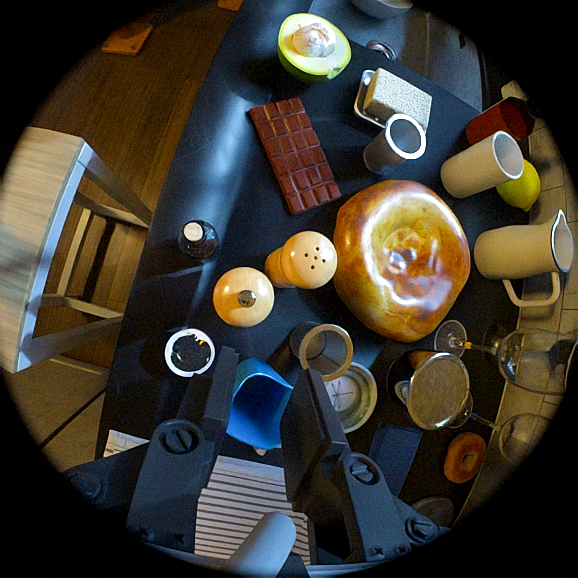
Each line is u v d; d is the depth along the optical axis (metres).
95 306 0.971
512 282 0.435
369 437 0.360
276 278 0.291
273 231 0.341
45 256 0.411
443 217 0.356
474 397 0.406
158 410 0.301
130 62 1.148
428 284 0.359
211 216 0.324
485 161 0.322
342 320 0.357
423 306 0.340
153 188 1.163
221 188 0.328
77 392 0.742
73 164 0.410
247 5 0.345
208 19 1.243
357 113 0.359
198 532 0.296
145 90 1.164
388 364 0.371
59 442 0.495
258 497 0.315
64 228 1.068
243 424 0.251
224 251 0.326
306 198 0.344
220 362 0.088
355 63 0.380
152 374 0.301
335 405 0.342
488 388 0.414
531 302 0.342
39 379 0.729
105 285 1.103
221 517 0.305
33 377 0.722
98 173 0.497
